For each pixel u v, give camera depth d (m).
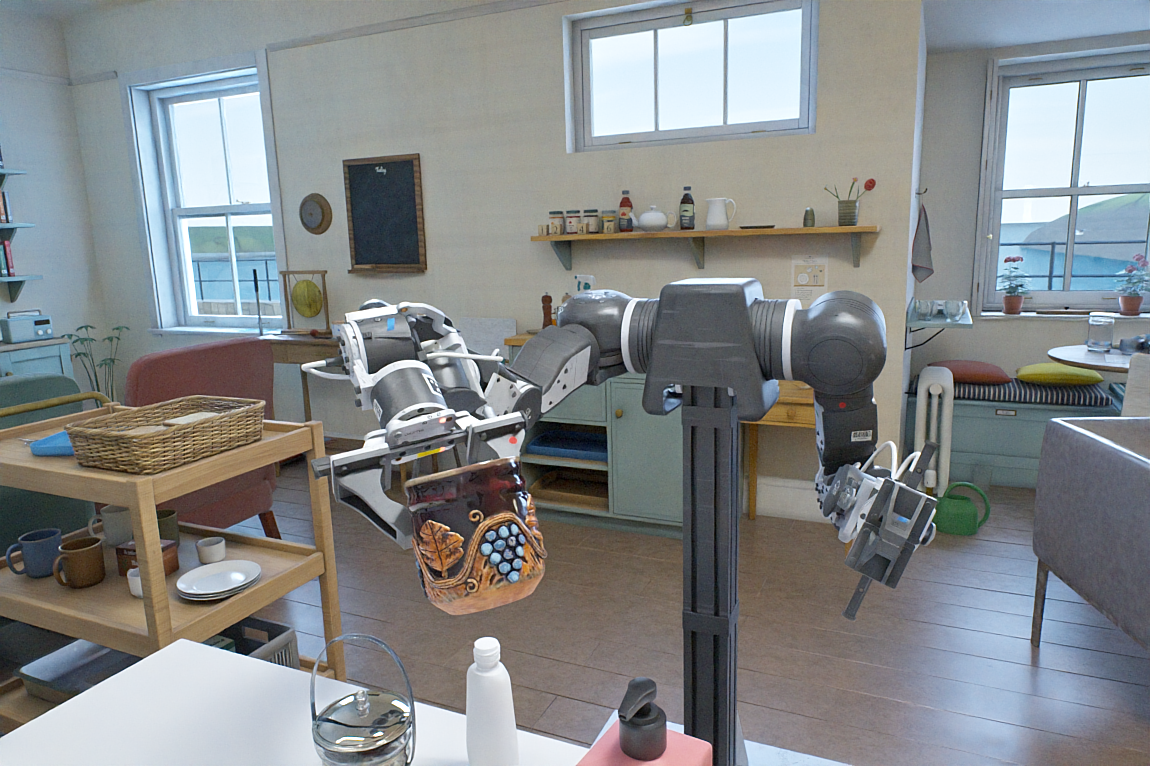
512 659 2.451
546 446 3.717
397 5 3.949
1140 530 1.873
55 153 5.012
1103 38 3.761
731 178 3.407
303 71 4.272
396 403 0.619
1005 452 3.875
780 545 3.261
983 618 2.609
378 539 3.468
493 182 3.905
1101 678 2.253
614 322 0.989
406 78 4.006
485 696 0.708
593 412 3.360
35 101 4.886
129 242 5.121
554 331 0.971
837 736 2.032
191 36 4.566
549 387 0.914
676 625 2.629
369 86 4.110
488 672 0.707
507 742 0.713
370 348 0.659
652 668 2.375
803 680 2.287
